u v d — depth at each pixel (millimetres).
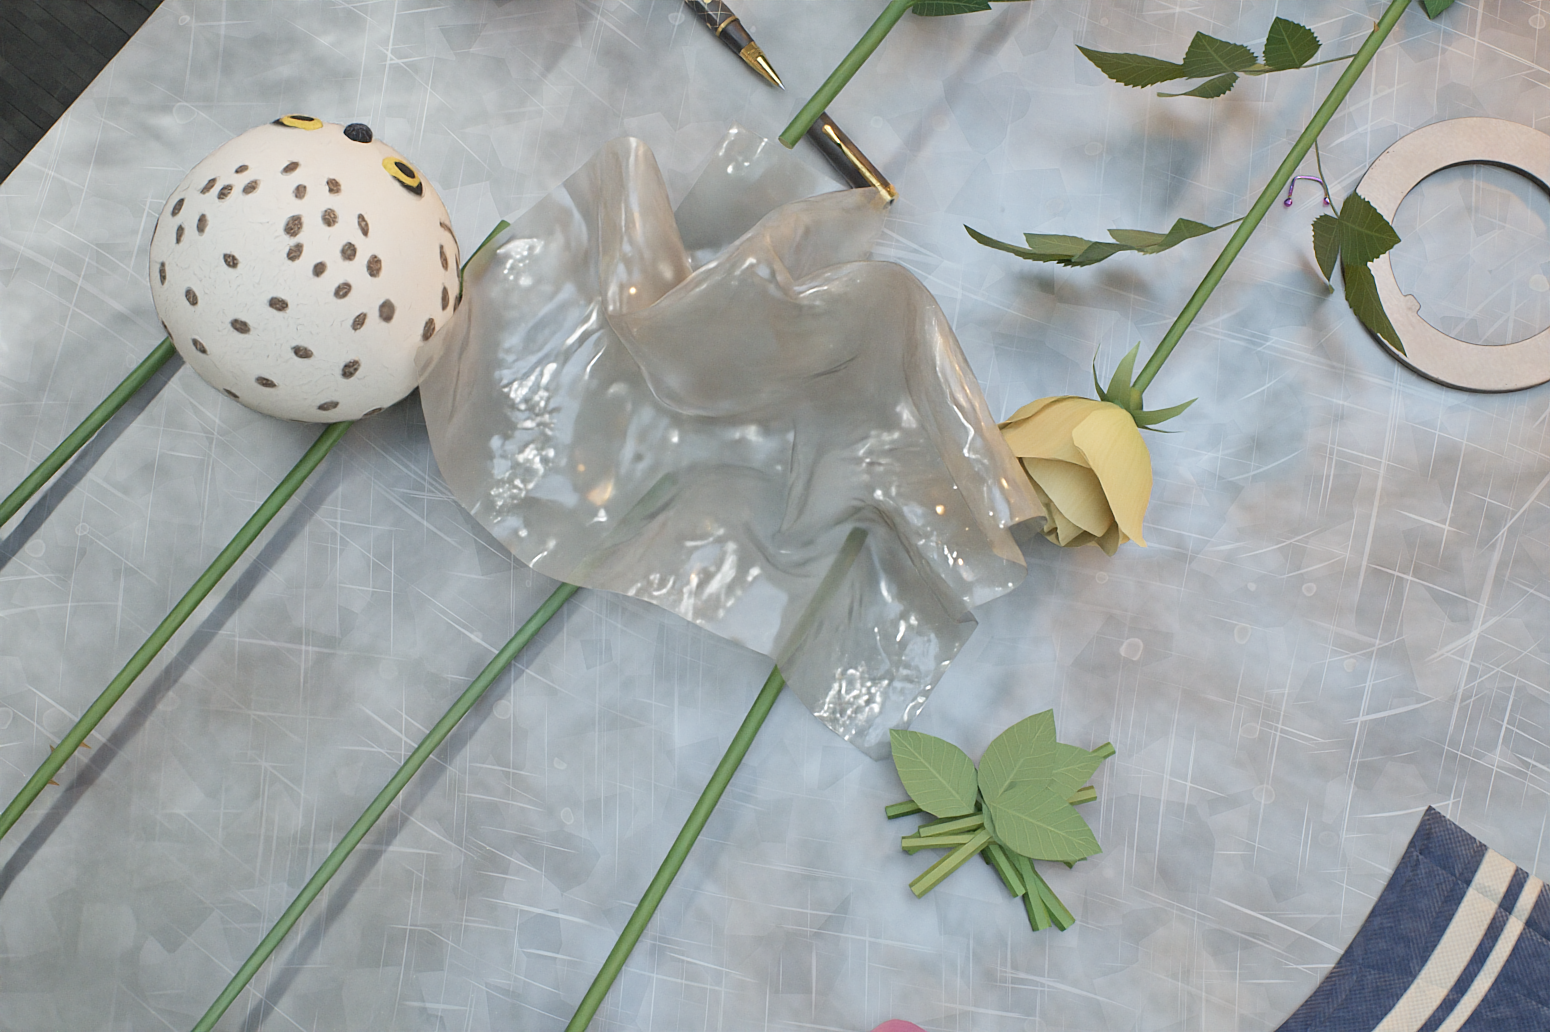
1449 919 787
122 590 812
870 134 845
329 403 765
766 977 785
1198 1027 781
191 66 851
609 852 793
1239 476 819
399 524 816
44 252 837
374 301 746
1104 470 758
